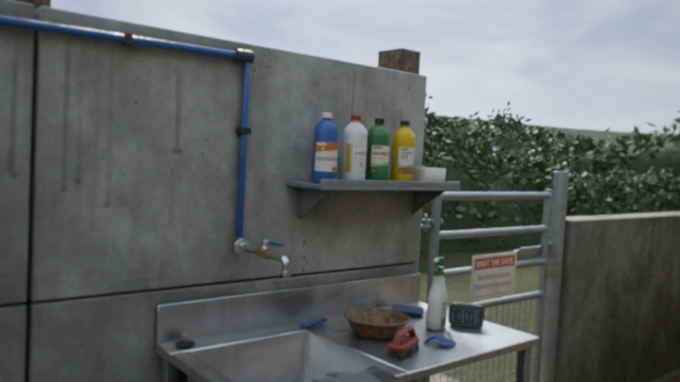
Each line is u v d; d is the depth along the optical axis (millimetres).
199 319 1955
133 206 1807
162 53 1830
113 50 1737
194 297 1959
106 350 1790
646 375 4176
